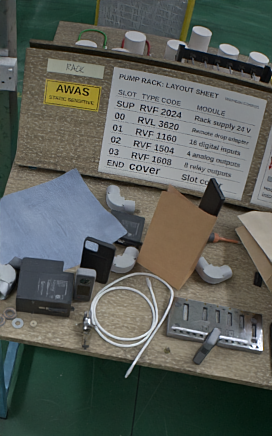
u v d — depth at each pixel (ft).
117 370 6.566
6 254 4.167
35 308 3.861
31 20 10.255
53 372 6.561
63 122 4.251
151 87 3.910
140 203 4.414
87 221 4.299
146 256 4.014
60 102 4.144
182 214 3.487
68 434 6.211
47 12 10.438
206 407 6.334
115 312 3.937
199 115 3.966
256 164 4.107
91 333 3.861
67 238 4.220
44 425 6.263
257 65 5.069
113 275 4.083
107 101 4.063
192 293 4.011
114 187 4.341
